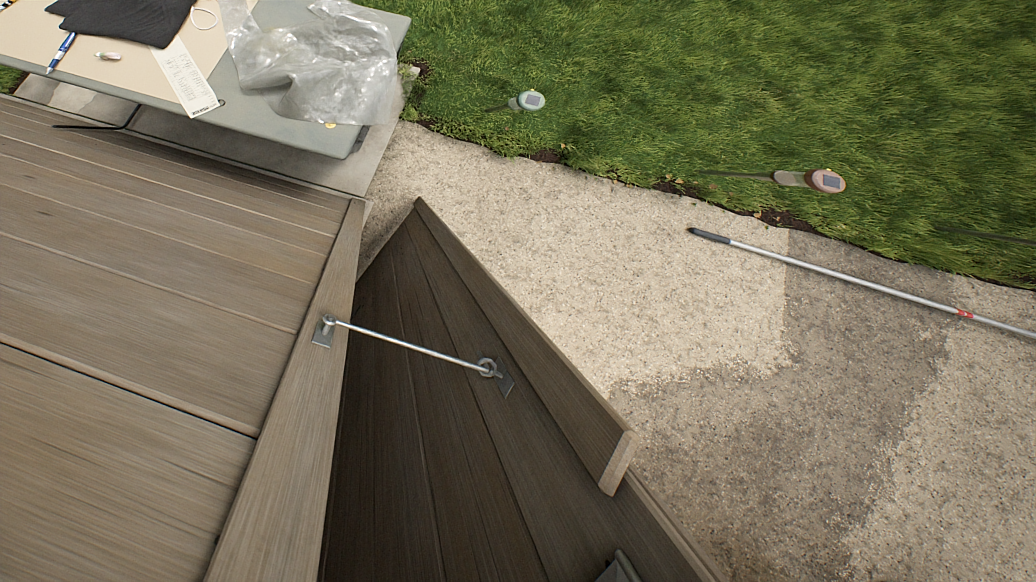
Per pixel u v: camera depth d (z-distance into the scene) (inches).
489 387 13.21
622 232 44.86
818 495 36.32
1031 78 50.21
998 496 36.09
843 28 54.14
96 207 20.36
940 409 38.49
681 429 38.26
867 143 47.94
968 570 34.35
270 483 7.40
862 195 46.10
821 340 40.74
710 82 50.88
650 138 47.67
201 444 8.14
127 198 23.27
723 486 36.66
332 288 17.47
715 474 36.99
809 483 36.64
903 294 40.55
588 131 48.86
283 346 12.43
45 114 46.77
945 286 42.34
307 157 48.31
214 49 23.24
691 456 37.50
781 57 51.43
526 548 8.61
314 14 24.11
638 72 51.42
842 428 38.08
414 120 49.54
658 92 50.47
